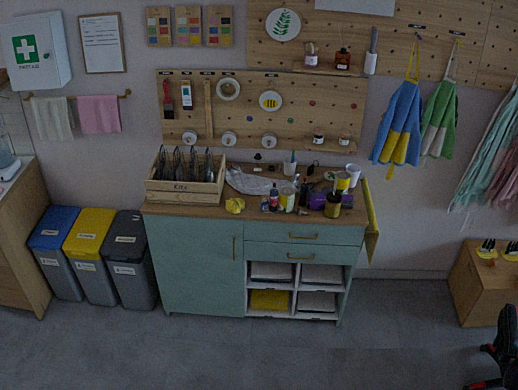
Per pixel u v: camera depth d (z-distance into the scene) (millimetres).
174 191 2058
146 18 1801
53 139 2157
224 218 1951
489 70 1818
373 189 2363
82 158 2338
